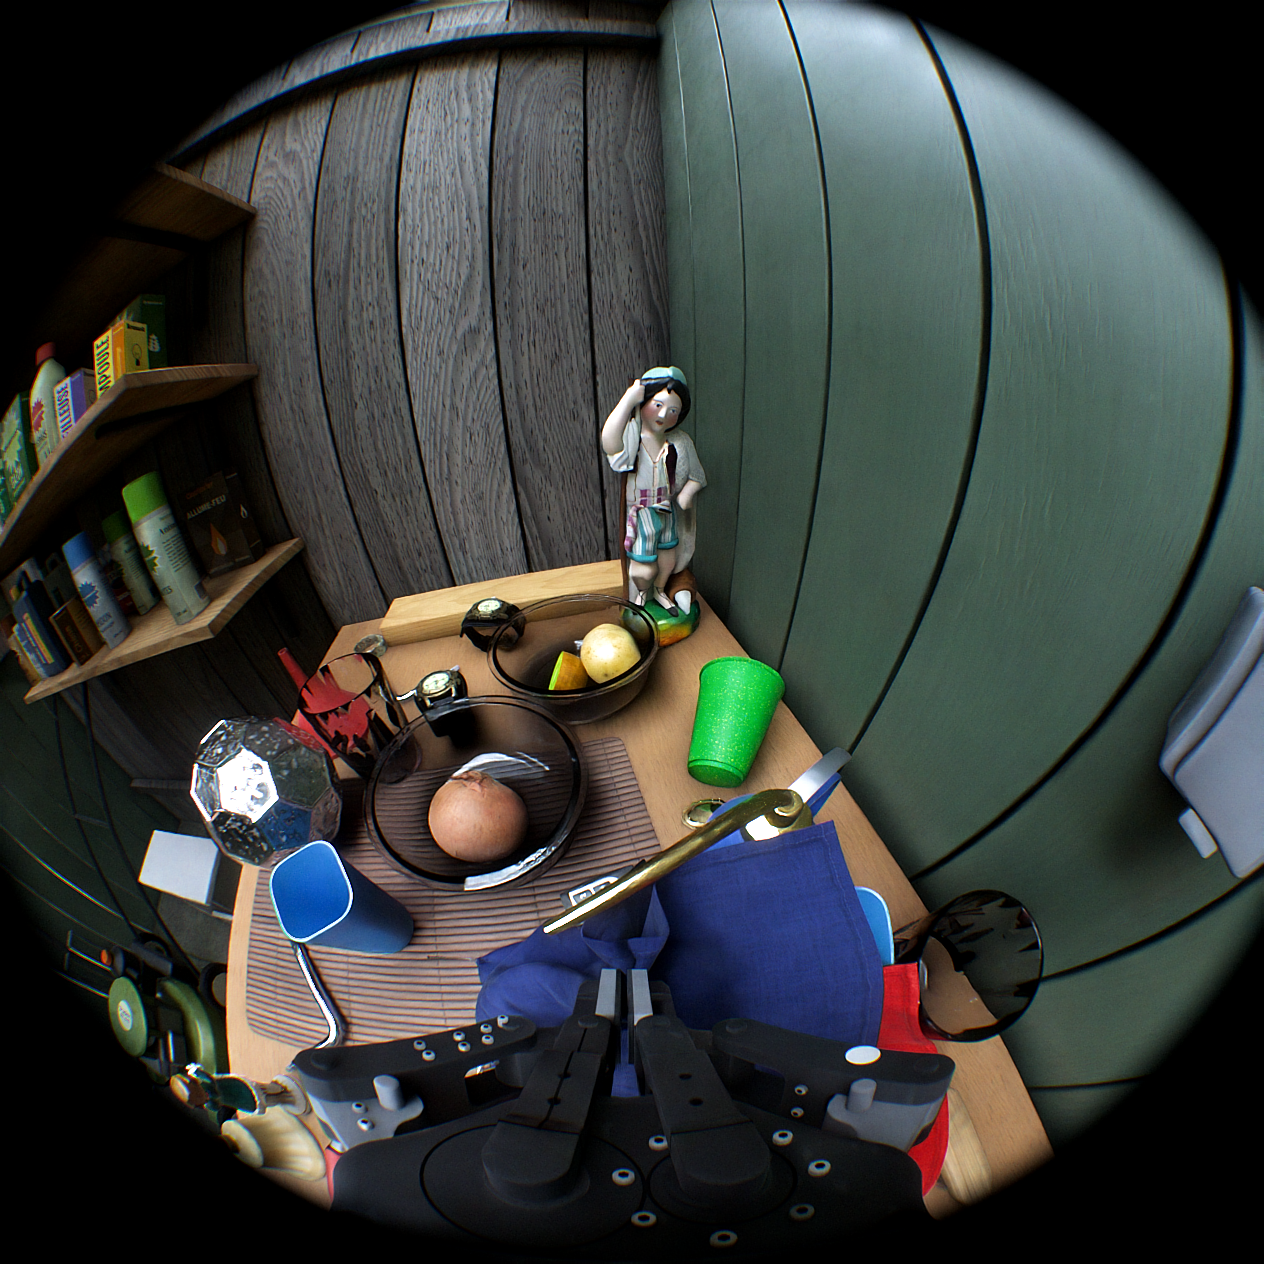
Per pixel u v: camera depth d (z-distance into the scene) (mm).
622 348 483
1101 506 86
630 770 332
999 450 132
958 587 183
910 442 189
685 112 164
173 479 315
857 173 99
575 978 108
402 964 167
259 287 217
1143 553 69
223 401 301
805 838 167
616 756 346
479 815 221
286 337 298
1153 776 61
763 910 150
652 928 123
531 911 221
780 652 415
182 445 295
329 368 361
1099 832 84
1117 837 72
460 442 505
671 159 257
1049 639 127
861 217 126
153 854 318
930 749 218
